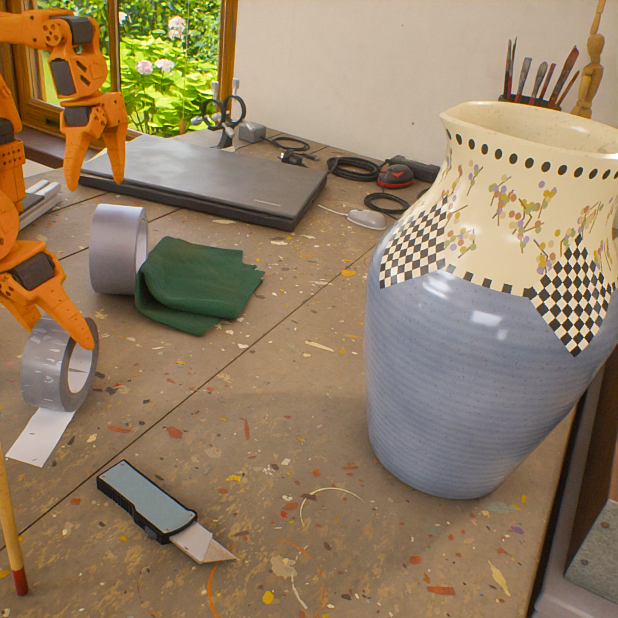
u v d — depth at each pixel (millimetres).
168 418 570
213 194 973
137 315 709
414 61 1286
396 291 438
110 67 1871
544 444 612
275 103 1482
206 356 660
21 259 488
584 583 510
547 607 507
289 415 597
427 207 446
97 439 535
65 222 889
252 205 956
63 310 505
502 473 506
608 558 489
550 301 399
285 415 596
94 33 645
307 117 1458
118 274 685
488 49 1208
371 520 501
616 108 1147
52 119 2081
